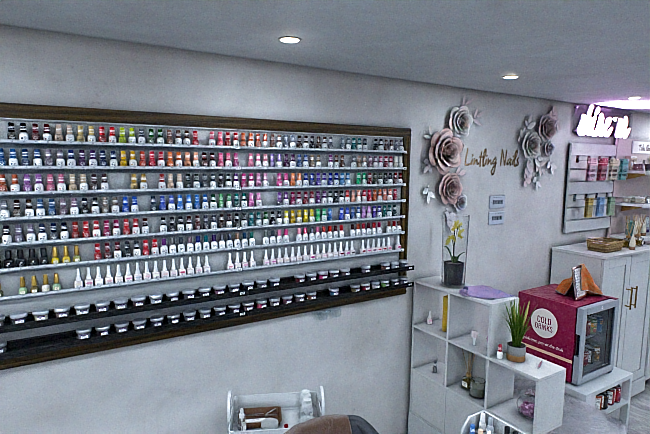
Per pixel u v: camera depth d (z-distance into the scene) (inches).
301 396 86.59
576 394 112.55
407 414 116.13
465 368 107.03
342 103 95.77
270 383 93.87
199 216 81.98
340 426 71.34
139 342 78.27
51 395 72.78
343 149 94.45
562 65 86.75
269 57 82.83
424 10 56.31
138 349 79.15
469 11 56.49
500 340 94.91
